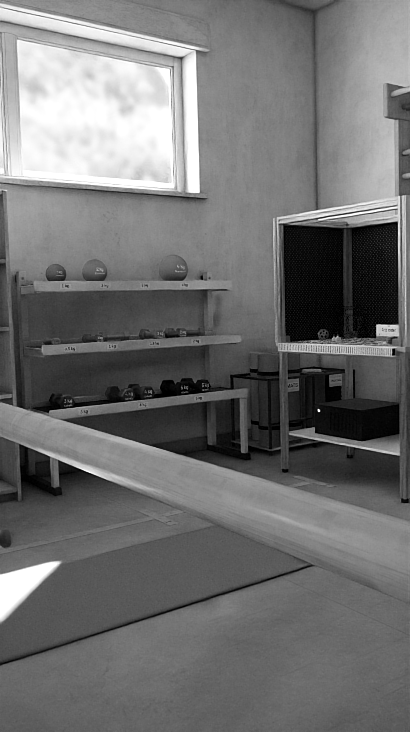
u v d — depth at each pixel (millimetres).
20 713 1701
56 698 1763
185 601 2301
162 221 4506
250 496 499
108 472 672
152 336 4113
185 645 2023
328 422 3936
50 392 4128
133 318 4421
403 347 3305
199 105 4622
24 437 854
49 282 3770
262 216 4973
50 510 3426
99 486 3864
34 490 3816
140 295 4441
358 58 4844
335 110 5054
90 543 2928
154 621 2183
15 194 3948
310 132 5193
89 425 4284
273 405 4585
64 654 1989
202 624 2154
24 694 1786
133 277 4406
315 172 5242
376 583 403
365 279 4236
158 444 4560
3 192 3476
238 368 4919
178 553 2751
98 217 4248
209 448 4733
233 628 2121
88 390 4268
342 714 1660
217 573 2535
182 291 4620
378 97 4725
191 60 4627
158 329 4107
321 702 1713
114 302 4339
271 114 4973
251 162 4893
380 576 397
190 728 1622
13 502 3588
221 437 4850
